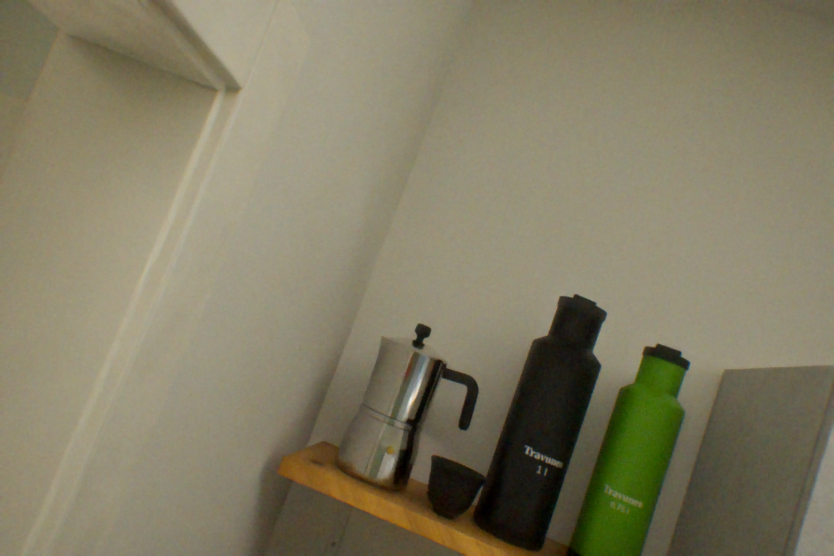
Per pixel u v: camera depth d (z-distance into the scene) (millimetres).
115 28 379
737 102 1042
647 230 1027
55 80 428
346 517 996
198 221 426
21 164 423
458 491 818
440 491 822
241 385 646
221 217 454
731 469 845
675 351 898
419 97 948
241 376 637
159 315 421
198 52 383
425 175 1063
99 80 426
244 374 643
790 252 1008
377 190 895
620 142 1047
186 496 611
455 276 1038
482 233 1044
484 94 1073
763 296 1002
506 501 842
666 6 1070
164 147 418
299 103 548
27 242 416
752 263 1009
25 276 413
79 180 419
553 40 1076
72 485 401
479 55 1082
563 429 851
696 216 1024
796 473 689
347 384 1028
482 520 853
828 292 997
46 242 415
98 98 425
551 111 1062
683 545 913
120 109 423
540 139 1057
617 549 838
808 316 994
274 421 801
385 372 869
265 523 940
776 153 1028
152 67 425
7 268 414
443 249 1045
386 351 879
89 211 416
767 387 826
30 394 403
